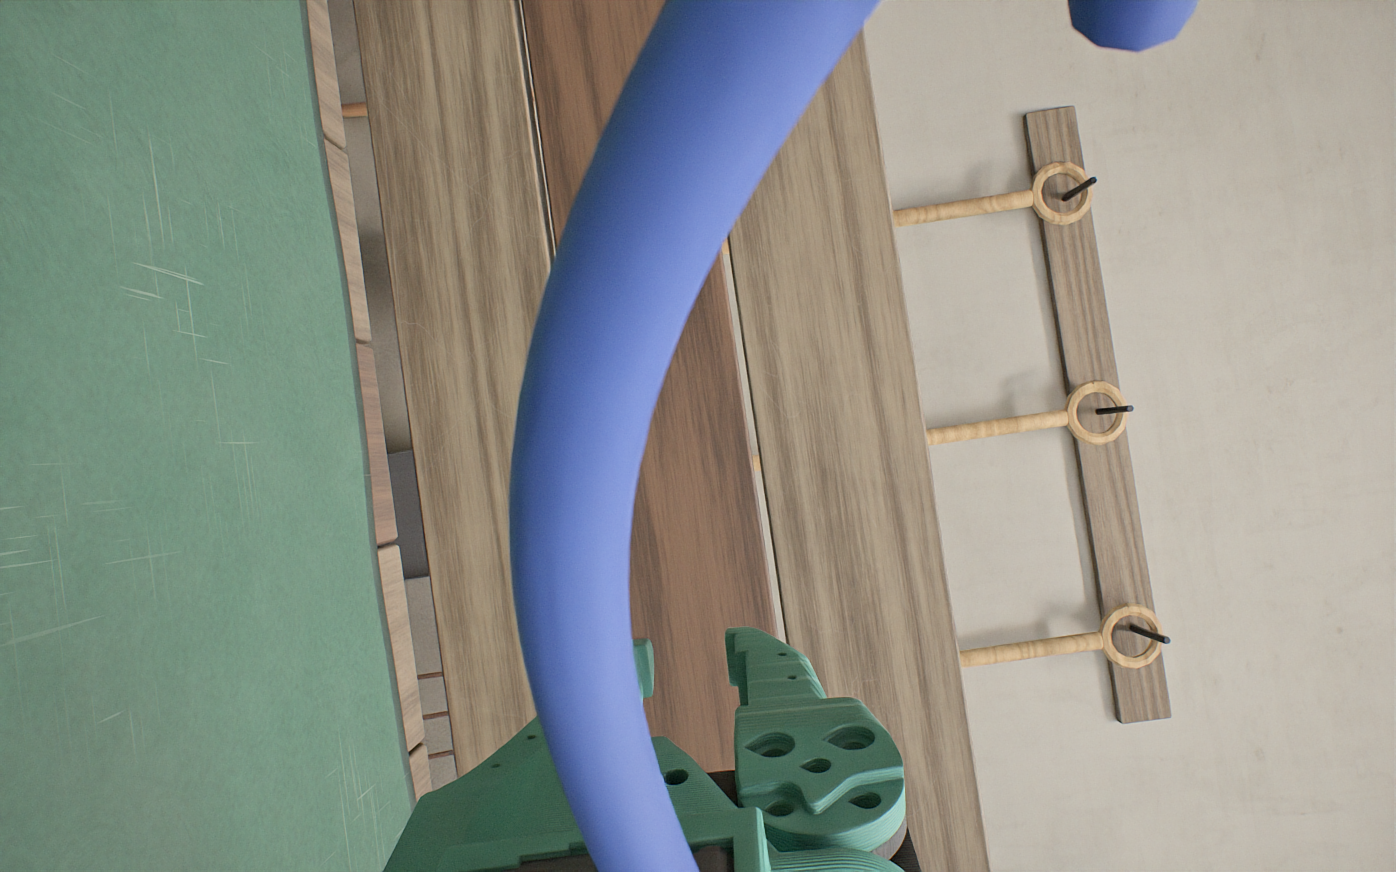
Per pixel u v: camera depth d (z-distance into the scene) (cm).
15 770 31.5
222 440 46.4
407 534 171.8
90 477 36.8
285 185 57.2
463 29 67.7
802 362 66.0
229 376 47.9
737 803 11.2
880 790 10.3
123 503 38.5
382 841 57.4
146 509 39.9
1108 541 172.9
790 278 66.2
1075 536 175.4
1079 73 177.4
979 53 178.3
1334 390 173.9
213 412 46.0
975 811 64.8
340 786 53.2
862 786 10.4
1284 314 174.6
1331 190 174.8
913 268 177.9
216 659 43.3
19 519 33.1
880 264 66.0
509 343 67.0
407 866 10.8
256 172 53.8
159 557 40.3
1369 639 172.6
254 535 48.1
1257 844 172.6
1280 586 173.5
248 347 50.2
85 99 39.9
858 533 65.6
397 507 171.9
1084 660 174.8
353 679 56.7
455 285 67.3
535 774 11.2
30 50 37.2
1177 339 175.4
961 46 178.5
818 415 65.9
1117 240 176.3
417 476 67.2
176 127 46.4
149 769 37.8
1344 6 175.5
